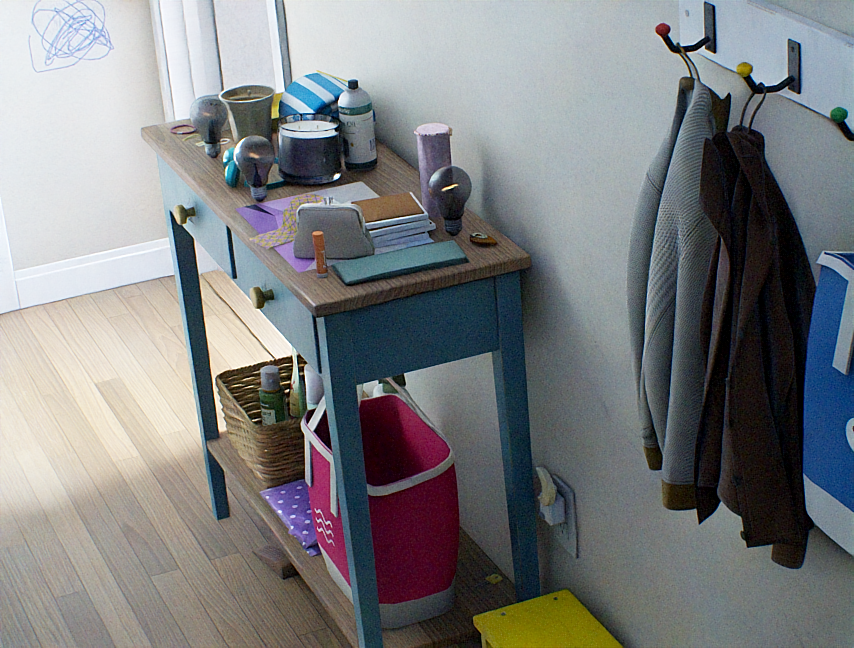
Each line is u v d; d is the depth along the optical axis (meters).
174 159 3.457
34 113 4.775
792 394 2.264
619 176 2.670
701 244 2.347
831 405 1.991
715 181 2.184
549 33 2.772
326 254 2.995
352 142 3.311
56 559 3.829
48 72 4.754
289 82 3.918
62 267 4.926
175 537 3.869
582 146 2.756
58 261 4.926
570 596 3.092
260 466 3.641
